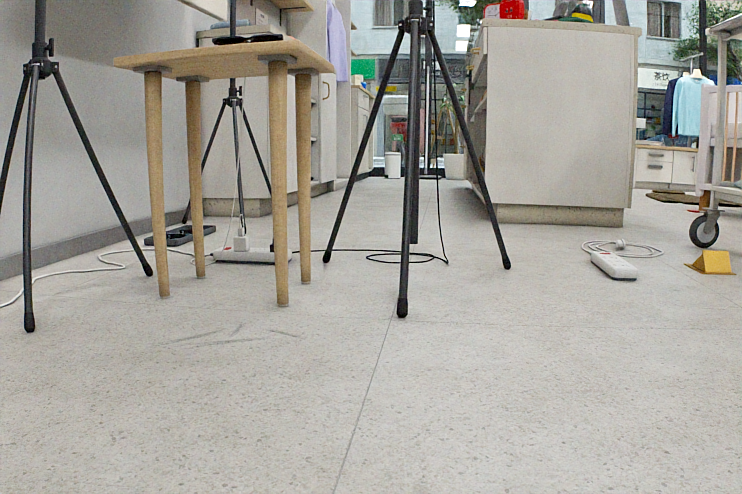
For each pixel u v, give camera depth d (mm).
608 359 754
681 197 3601
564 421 579
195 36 2203
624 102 2008
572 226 2143
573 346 812
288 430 568
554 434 551
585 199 2123
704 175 2747
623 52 1962
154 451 509
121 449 506
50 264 1374
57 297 1052
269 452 522
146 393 639
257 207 2359
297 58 947
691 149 4529
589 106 2036
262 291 1136
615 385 665
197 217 1201
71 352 757
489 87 2084
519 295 1111
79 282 1184
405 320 952
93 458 483
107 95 1613
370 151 5507
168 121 2043
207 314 971
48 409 573
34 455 473
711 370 690
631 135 2033
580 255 1539
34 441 499
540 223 2195
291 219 2281
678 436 523
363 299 1083
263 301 1062
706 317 932
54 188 1390
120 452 500
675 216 2599
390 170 5267
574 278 1257
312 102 3081
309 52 931
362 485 469
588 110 2040
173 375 698
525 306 1032
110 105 1636
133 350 781
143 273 1285
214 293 1114
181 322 921
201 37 2206
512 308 1020
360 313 991
